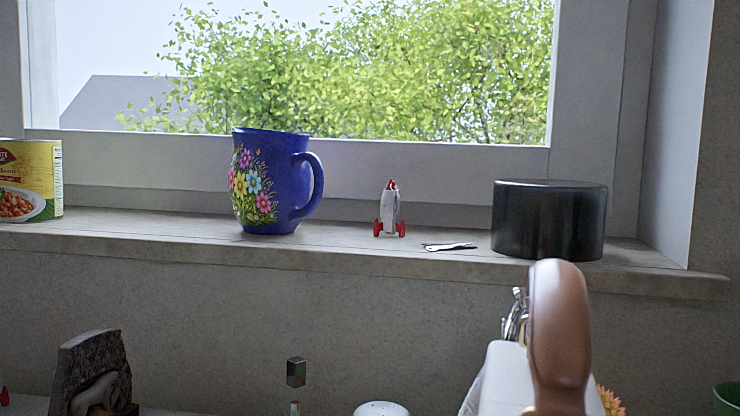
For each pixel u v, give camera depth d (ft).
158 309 2.381
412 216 2.825
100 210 2.969
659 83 2.456
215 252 2.205
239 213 2.398
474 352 2.176
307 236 2.417
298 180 2.376
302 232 2.510
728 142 1.954
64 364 1.911
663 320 2.049
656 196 2.406
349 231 2.574
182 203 3.024
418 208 2.816
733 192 1.968
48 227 2.437
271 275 2.282
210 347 2.359
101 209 3.006
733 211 1.974
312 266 2.145
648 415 2.093
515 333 1.532
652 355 2.068
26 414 2.176
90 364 1.990
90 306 2.432
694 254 2.009
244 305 2.315
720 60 1.932
